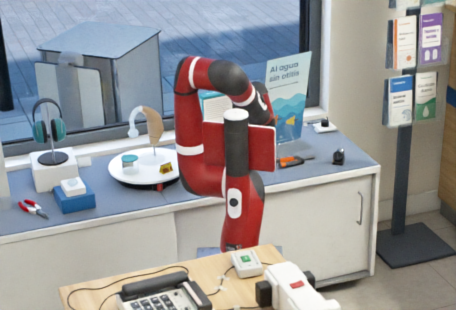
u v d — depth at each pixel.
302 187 3.808
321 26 4.178
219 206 3.712
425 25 3.999
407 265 4.317
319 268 4.038
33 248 3.489
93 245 3.572
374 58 4.247
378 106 4.377
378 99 4.359
